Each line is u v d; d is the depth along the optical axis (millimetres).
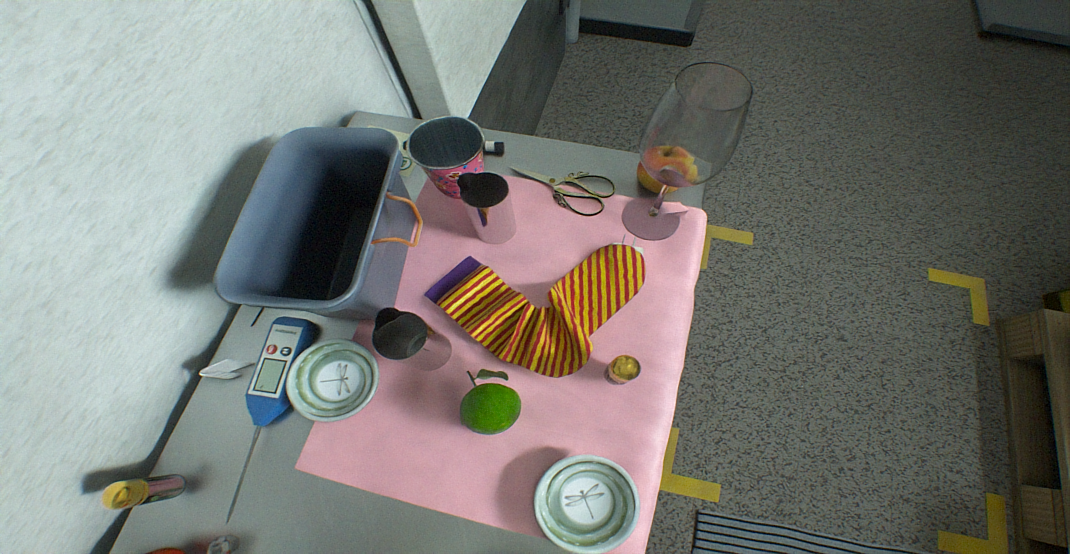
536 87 1326
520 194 534
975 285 1241
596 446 417
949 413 1101
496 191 471
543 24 1200
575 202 528
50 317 317
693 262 491
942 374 1142
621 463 409
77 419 354
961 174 1402
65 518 361
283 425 434
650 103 1552
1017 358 1112
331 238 486
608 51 1668
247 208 379
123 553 388
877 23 1713
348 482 410
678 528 1020
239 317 482
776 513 1025
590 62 1645
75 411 351
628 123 1517
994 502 1011
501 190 464
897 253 1291
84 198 320
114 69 315
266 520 398
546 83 1449
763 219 1350
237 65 419
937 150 1444
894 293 1240
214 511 402
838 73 1598
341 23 546
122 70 321
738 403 1133
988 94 1545
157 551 365
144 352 403
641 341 454
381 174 458
